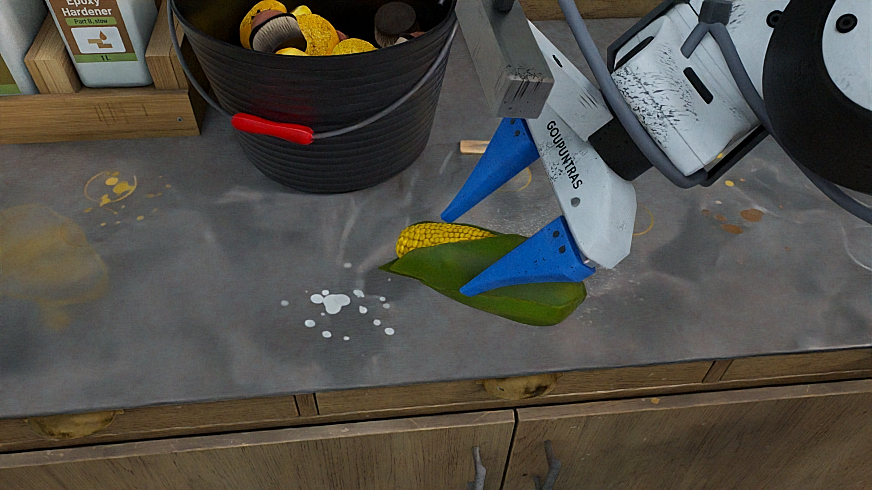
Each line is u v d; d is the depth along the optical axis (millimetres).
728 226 847
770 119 276
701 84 340
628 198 404
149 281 769
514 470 936
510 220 846
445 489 961
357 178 844
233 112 793
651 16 367
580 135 397
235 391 679
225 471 843
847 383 872
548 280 422
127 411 758
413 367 702
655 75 322
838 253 821
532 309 470
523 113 327
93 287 761
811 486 1109
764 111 340
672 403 847
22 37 856
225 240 813
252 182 880
